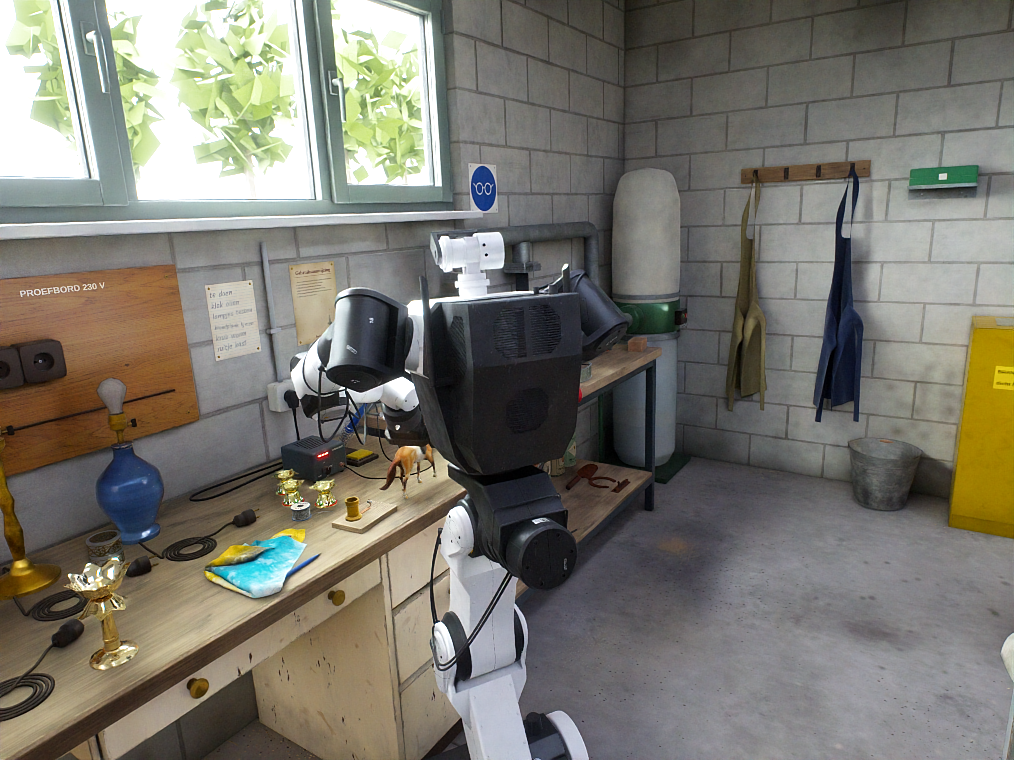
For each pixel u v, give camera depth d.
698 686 2.155
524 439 1.110
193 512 1.704
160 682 1.098
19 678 1.076
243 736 2.023
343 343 1.065
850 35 3.214
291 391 2.003
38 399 1.476
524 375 1.062
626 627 2.475
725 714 2.032
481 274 1.203
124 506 1.497
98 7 1.560
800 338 3.644
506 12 2.833
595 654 2.331
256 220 1.827
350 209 2.270
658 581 2.772
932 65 3.068
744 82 3.514
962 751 1.860
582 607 2.611
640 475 3.322
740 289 3.689
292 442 2.105
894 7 3.097
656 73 3.752
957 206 3.133
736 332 3.634
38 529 1.522
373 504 1.674
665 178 3.518
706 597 2.644
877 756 1.855
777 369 3.749
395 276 2.423
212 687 1.231
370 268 2.314
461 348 1.048
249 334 1.934
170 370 1.724
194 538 1.554
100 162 1.576
